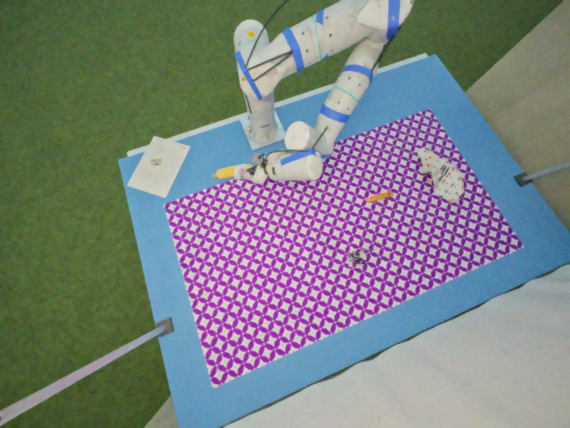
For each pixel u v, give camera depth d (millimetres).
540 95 1030
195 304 822
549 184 1120
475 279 847
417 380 592
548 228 899
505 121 1196
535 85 1033
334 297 828
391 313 815
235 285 839
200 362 773
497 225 901
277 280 844
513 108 1142
